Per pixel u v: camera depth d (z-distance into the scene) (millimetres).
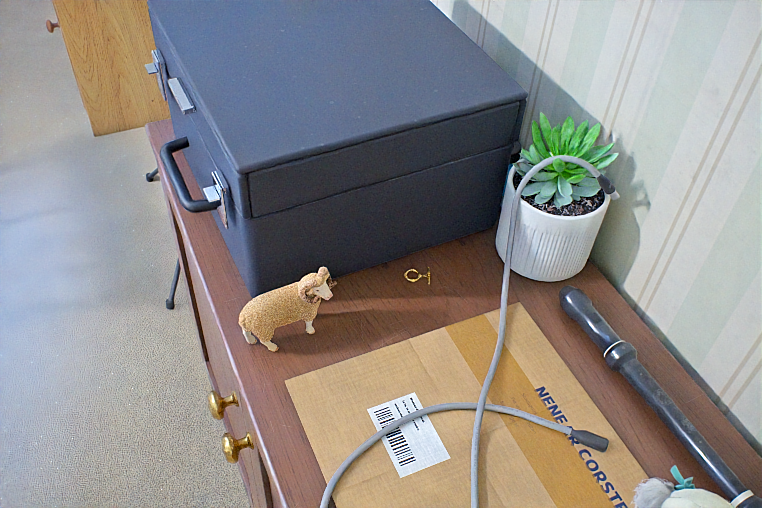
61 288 1590
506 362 734
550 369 730
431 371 724
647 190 750
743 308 672
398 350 740
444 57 780
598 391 719
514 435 677
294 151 660
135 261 1652
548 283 816
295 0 855
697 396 719
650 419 699
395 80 746
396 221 784
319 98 719
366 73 753
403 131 702
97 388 1418
